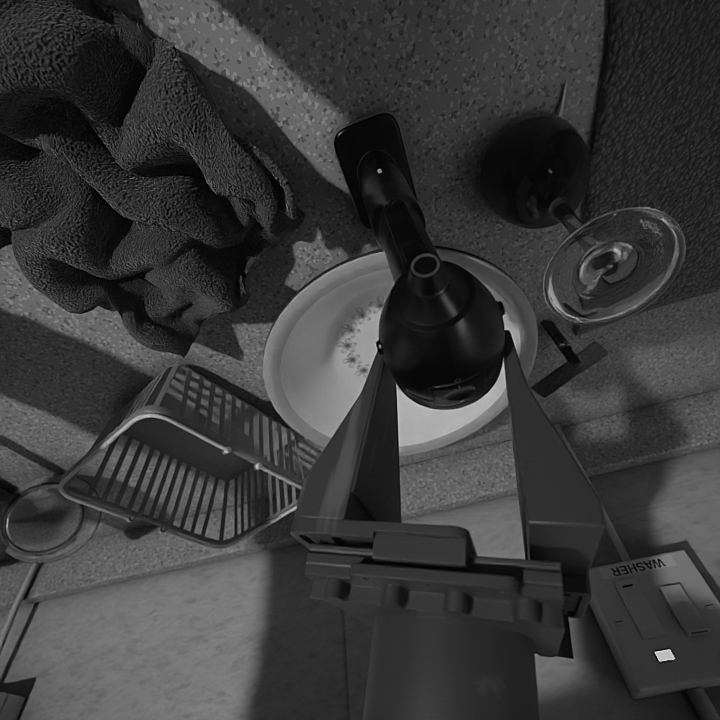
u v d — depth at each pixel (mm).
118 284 296
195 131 211
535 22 241
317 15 229
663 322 402
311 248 318
